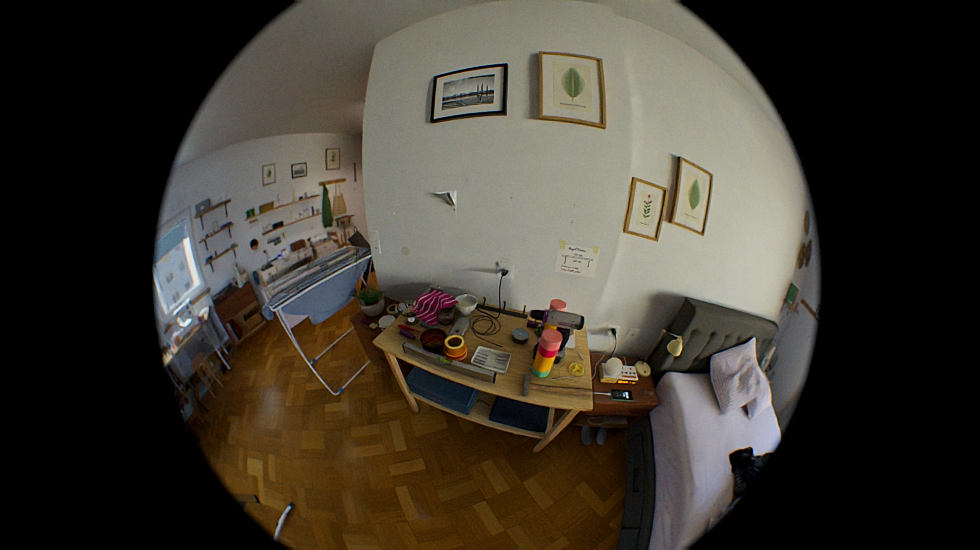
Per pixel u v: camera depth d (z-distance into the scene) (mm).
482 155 813
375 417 1054
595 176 696
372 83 718
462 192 927
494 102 656
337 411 993
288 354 1289
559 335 630
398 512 468
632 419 829
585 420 958
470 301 1077
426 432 1035
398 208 1087
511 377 695
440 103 714
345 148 2557
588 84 482
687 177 521
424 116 784
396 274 1333
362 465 691
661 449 484
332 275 1074
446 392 928
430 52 566
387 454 823
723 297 631
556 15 285
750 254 418
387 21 324
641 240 781
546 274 975
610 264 837
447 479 747
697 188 514
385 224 1173
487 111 686
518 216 895
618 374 859
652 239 731
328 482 463
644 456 553
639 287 880
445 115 741
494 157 802
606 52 351
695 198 542
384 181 1033
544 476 762
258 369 932
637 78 396
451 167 883
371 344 1208
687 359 725
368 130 897
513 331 888
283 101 586
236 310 971
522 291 1063
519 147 747
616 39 270
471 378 685
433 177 934
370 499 488
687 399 559
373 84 721
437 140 834
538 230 893
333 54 422
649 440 606
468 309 980
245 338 1100
